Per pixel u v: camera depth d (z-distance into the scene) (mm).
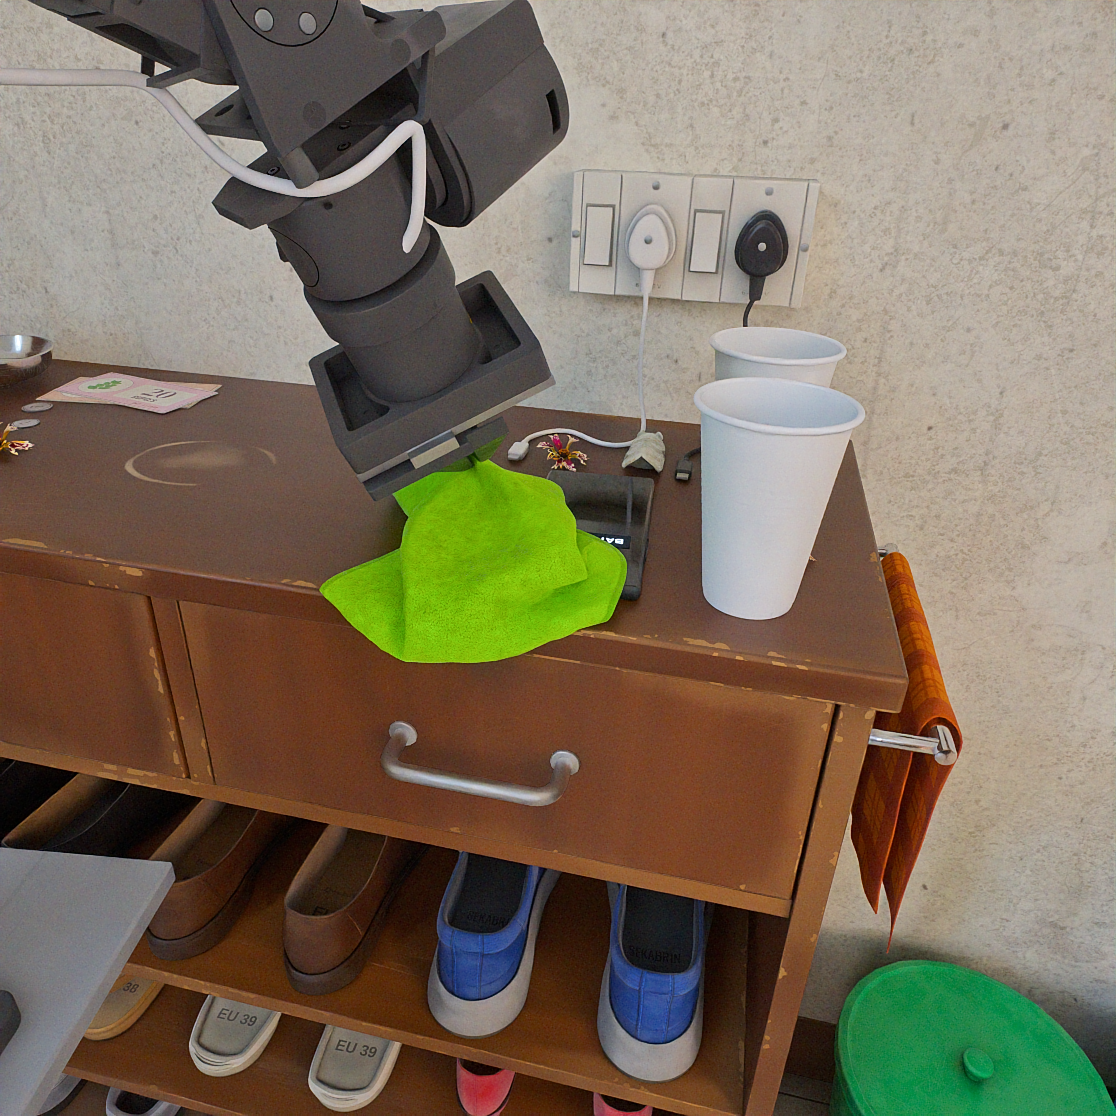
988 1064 765
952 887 888
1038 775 805
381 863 730
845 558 513
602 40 615
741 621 447
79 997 336
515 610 439
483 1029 652
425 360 359
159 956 706
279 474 602
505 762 506
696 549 518
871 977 862
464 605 421
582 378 732
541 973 710
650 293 652
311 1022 860
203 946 713
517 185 673
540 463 633
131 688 551
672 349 703
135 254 775
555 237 684
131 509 545
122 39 275
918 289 641
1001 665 763
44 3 257
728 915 766
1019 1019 826
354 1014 674
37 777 848
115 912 371
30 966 348
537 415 729
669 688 455
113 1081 808
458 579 432
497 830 534
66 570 498
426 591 429
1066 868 845
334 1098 778
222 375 811
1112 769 785
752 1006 648
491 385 376
